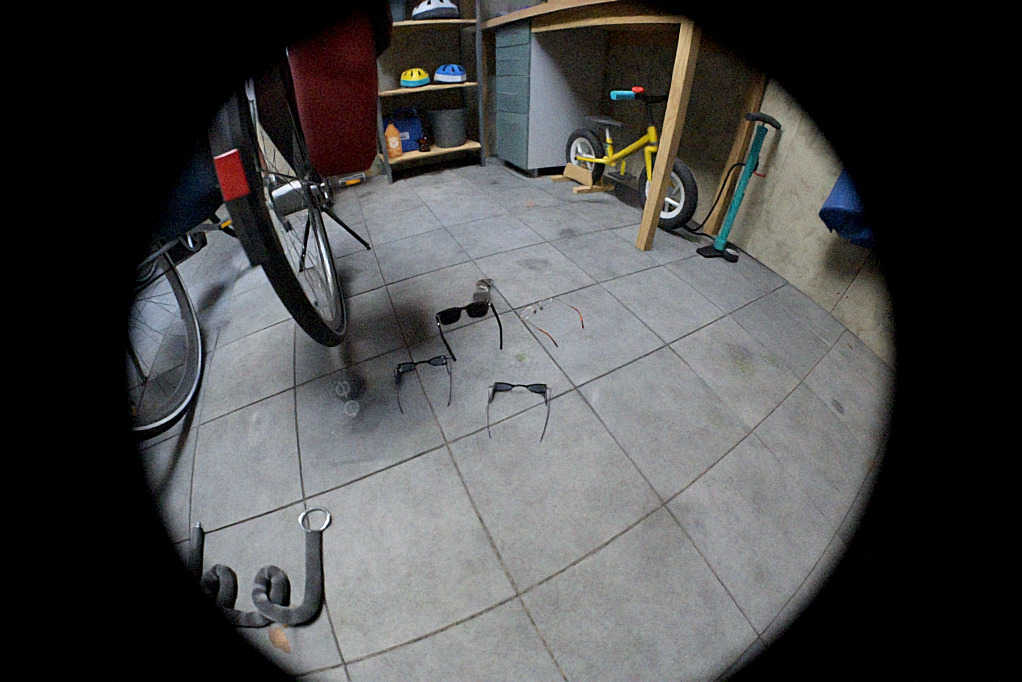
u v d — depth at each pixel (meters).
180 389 0.588
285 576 0.410
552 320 0.836
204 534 0.433
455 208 1.352
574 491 0.535
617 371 0.719
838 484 0.493
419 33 1.287
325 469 0.551
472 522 0.499
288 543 0.449
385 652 0.355
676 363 0.736
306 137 0.347
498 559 0.460
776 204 0.949
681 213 1.103
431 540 0.476
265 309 0.888
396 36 1.250
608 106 1.467
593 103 1.451
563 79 1.294
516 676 0.338
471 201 1.408
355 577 0.425
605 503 0.519
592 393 0.678
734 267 1.070
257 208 0.296
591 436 0.609
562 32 1.105
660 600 0.403
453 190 1.526
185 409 0.576
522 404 0.660
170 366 0.720
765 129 0.751
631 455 0.579
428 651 0.359
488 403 0.640
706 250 1.116
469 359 0.743
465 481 0.548
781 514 0.472
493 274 0.980
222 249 1.251
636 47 1.117
